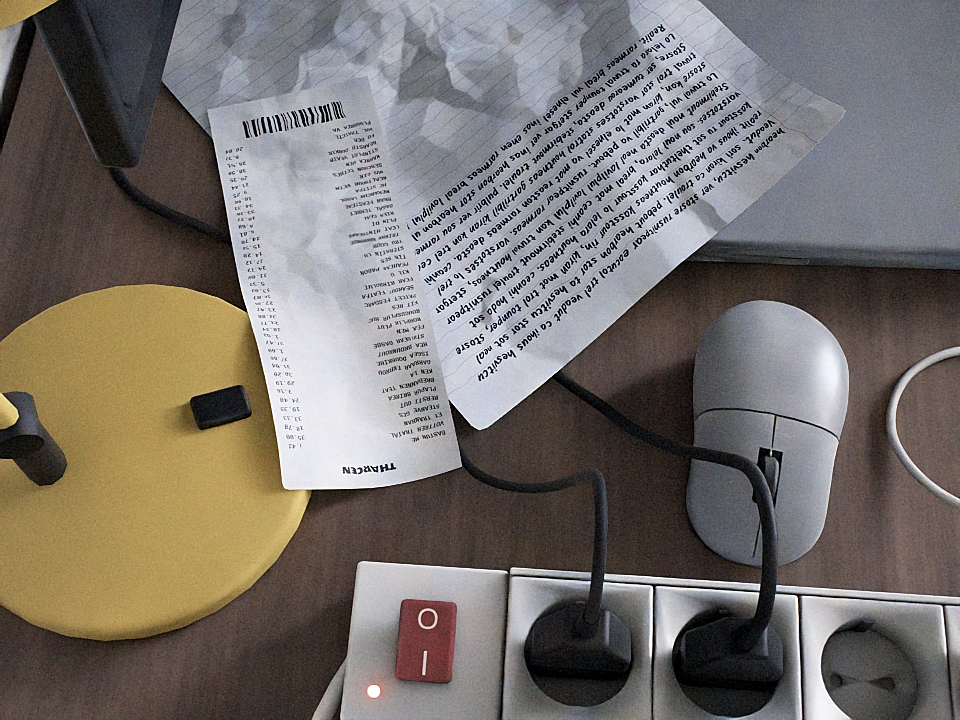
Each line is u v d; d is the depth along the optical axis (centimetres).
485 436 53.2
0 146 61.5
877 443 53.3
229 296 56.0
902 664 47.0
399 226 57.1
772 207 55.9
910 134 57.7
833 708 44.6
